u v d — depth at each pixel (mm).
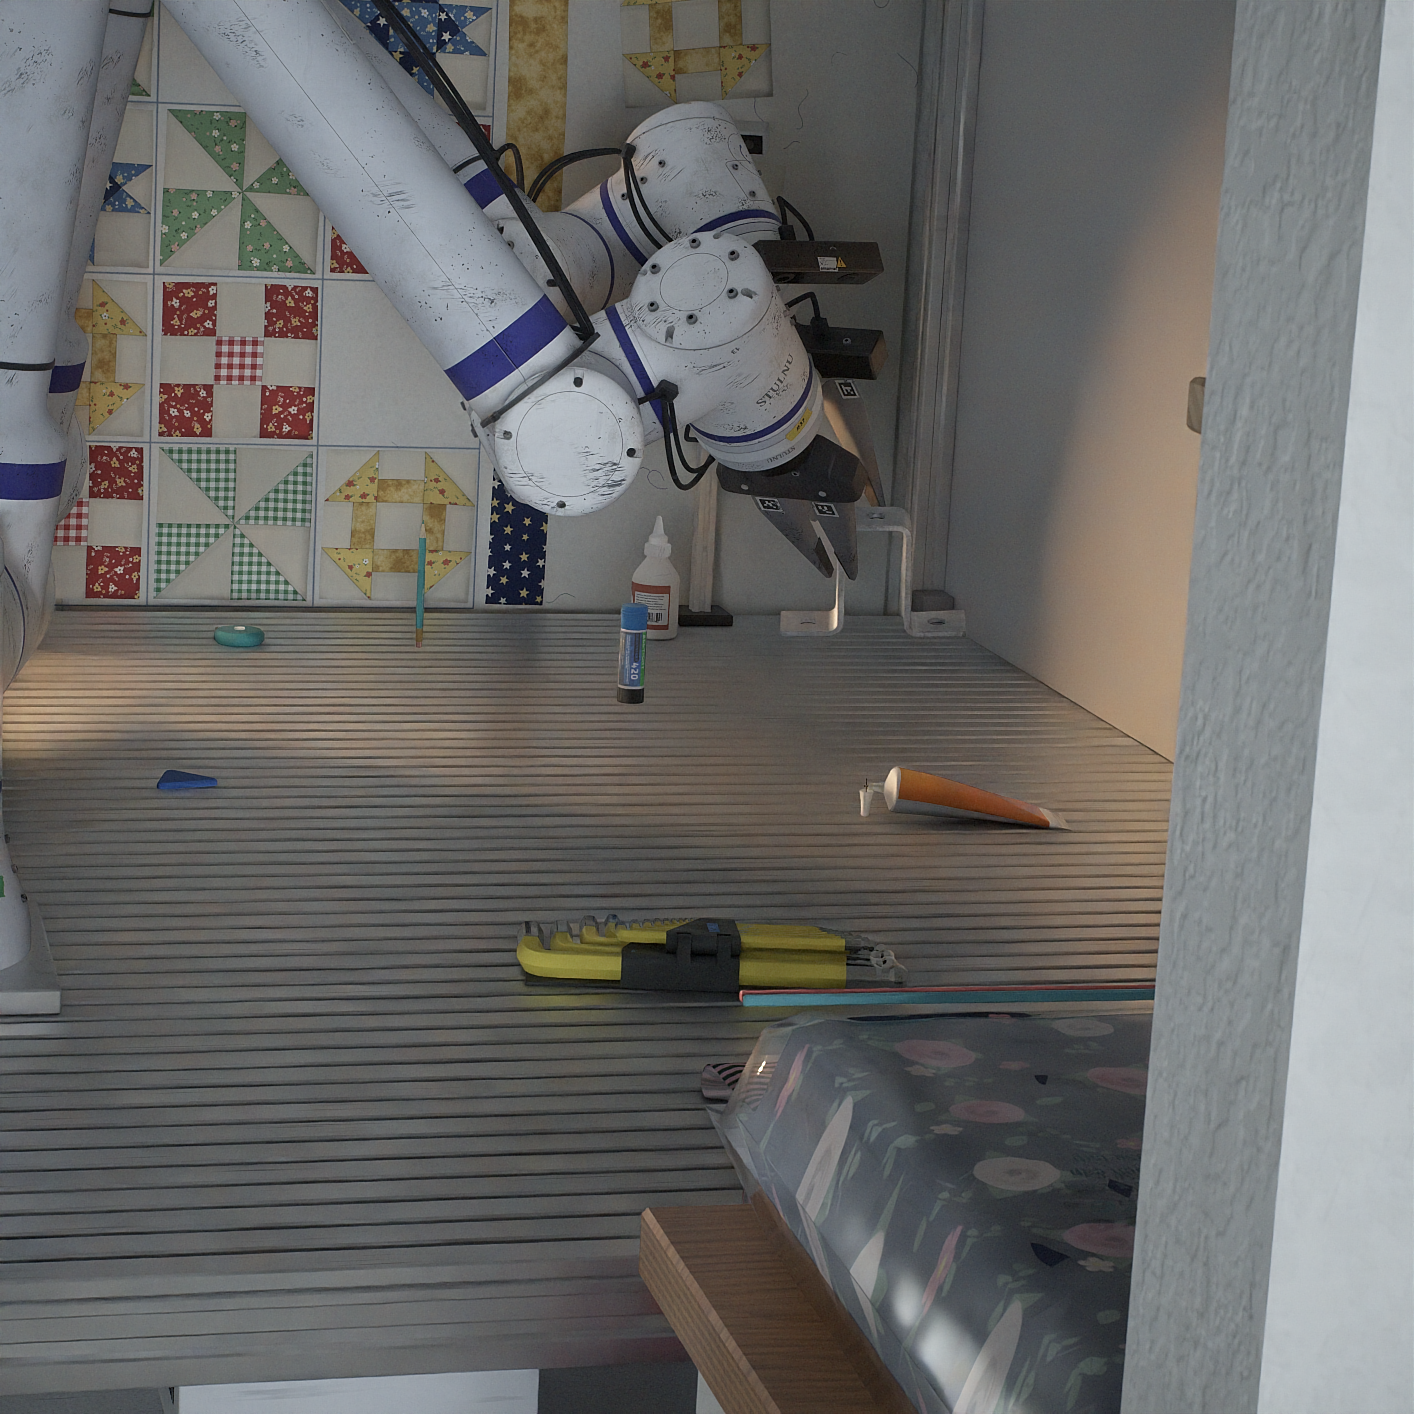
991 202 3763
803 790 3091
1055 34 3576
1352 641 954
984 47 3784
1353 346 936
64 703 3276
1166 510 3294
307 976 2461
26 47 2427
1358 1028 979
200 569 3825
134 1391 3132
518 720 3309
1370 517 947
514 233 2806
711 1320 1597
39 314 2489
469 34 3772
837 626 2809
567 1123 2183
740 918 2673
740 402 2526
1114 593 3421
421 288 2352
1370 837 967
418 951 2540
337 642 3626
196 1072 2242
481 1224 2003
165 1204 2008
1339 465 945
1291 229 975
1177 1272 1055
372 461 3845
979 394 3802
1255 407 999
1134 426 3371
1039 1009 2477
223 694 3351
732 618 3828
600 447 2351
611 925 2557
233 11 2306
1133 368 3373
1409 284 935
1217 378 1026
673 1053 2335
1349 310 938
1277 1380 997
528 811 2963
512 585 3912
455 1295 1942
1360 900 971
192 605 3833
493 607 3915
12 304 2470
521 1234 1991
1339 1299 996
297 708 3308
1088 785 3170
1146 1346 1080
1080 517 3510
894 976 2482
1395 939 976
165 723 3225
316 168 2337
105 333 3747
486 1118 2184
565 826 2926
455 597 3900
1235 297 1013
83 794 2939
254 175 3749
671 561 3953
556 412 2344
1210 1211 1031
